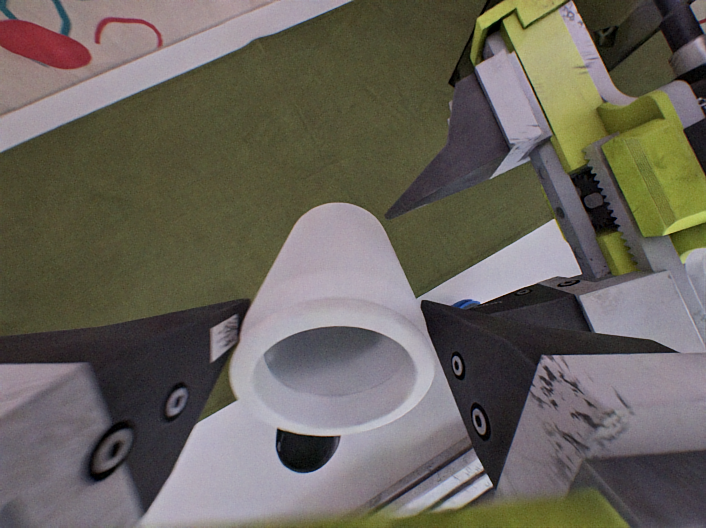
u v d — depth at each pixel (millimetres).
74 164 333
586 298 87
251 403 81
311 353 127
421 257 352
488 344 57
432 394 337
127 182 336
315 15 377
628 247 91
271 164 349
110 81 348
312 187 349
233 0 349
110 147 339
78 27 298
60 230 325
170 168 341
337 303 64
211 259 332
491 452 54
